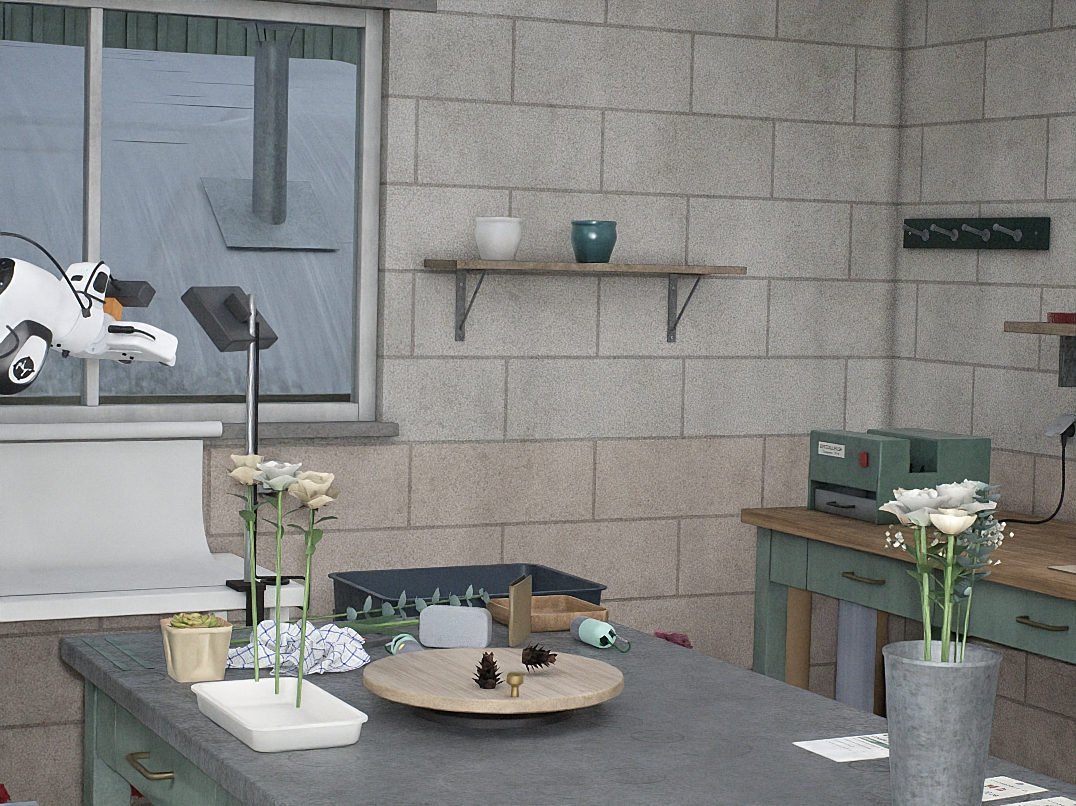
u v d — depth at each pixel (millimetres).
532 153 5110
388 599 4525
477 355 5083
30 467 4585
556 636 3306
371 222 4982
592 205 5194
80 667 3084
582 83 5157
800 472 5529
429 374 5030
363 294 4987
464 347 5066
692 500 5386
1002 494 5213
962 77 5342
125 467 4681
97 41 4658
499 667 2645
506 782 2375
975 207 5300
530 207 5118
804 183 5468
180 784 2733
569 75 5139
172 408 4797
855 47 5509
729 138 5357
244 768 2410
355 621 3237
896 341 5614
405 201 4969
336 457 4938
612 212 5220
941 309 5433
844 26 5489
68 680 4688
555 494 5206
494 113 5056
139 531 4687
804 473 5534
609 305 5236
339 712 2610
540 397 5168
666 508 5353
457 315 5047
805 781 2411
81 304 2823
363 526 4982
